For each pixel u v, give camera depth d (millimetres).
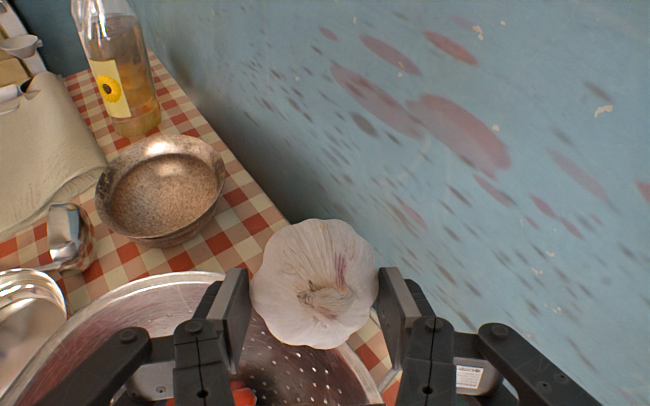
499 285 245
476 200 231
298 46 315
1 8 416
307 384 248
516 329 247
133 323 226
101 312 202
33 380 166
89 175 419
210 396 61
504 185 207
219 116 596
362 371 199
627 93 124
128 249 368
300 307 113
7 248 341
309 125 365
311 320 113
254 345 261
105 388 65
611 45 121
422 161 258
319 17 272
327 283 113
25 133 438
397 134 266
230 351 101
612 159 142
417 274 327
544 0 135
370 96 271
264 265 126
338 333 119
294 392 254
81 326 193
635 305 157
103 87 407
